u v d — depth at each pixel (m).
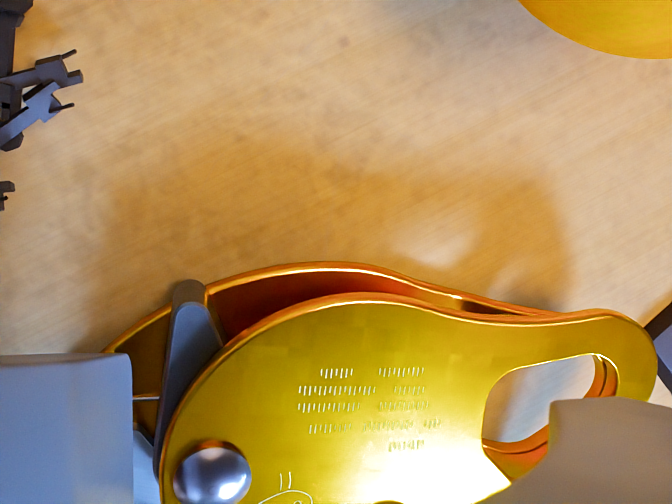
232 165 0.124
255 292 0.128
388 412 0.123
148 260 0.126
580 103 0.138
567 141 0.139
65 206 0.119
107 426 0.092
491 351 0.124
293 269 0.129
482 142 0.135
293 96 0.123
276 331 0.112
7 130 0.106
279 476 0.121
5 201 0.116
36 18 0.109
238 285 0.127
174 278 0.128
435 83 0.129
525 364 0.127
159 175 0.121
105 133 0.117
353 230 0.134
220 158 0.123
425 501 0.131
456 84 0.130
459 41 0.127
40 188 0.117
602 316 0.128
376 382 0.120
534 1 0.093
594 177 0.144
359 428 0.122
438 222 0.138
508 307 0.137
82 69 0.113
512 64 0.131
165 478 0.116
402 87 0.127
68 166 0.117
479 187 0.138
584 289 0.152
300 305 0.114
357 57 0.124
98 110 0.116
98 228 0.122
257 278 0.128
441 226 0.138
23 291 0.122
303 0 0.118
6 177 0.115
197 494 0.114
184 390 0.116
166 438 0.114
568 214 0.145
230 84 0.120
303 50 0.121
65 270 0.122
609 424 0.054
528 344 0.126
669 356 0.159
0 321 0.122
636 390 0.136
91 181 0.119
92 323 0.127
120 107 0.116
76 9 0.110
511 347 0.125
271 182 0.127
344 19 0.121
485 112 0.133
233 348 0.112
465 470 0.131
